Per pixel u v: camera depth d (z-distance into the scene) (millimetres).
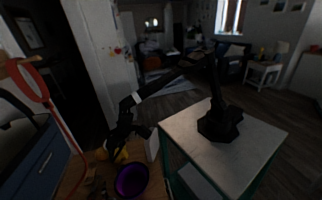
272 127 651
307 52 2156
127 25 5538
